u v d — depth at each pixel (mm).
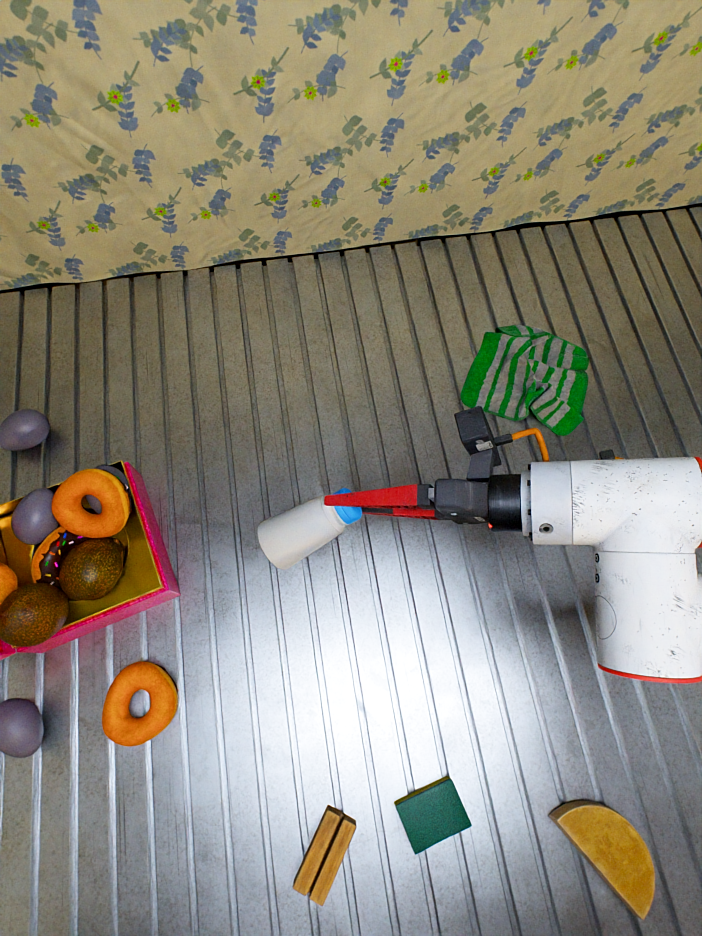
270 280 966
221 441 861
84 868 668
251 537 809
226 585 785
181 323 934
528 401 858
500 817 689
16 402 888
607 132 845
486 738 719
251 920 651
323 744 716
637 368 910
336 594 781
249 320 937
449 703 733
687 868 672
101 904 656
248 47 647
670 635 428
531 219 1006
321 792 697
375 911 655
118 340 922
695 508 432
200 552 801
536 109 788
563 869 671
